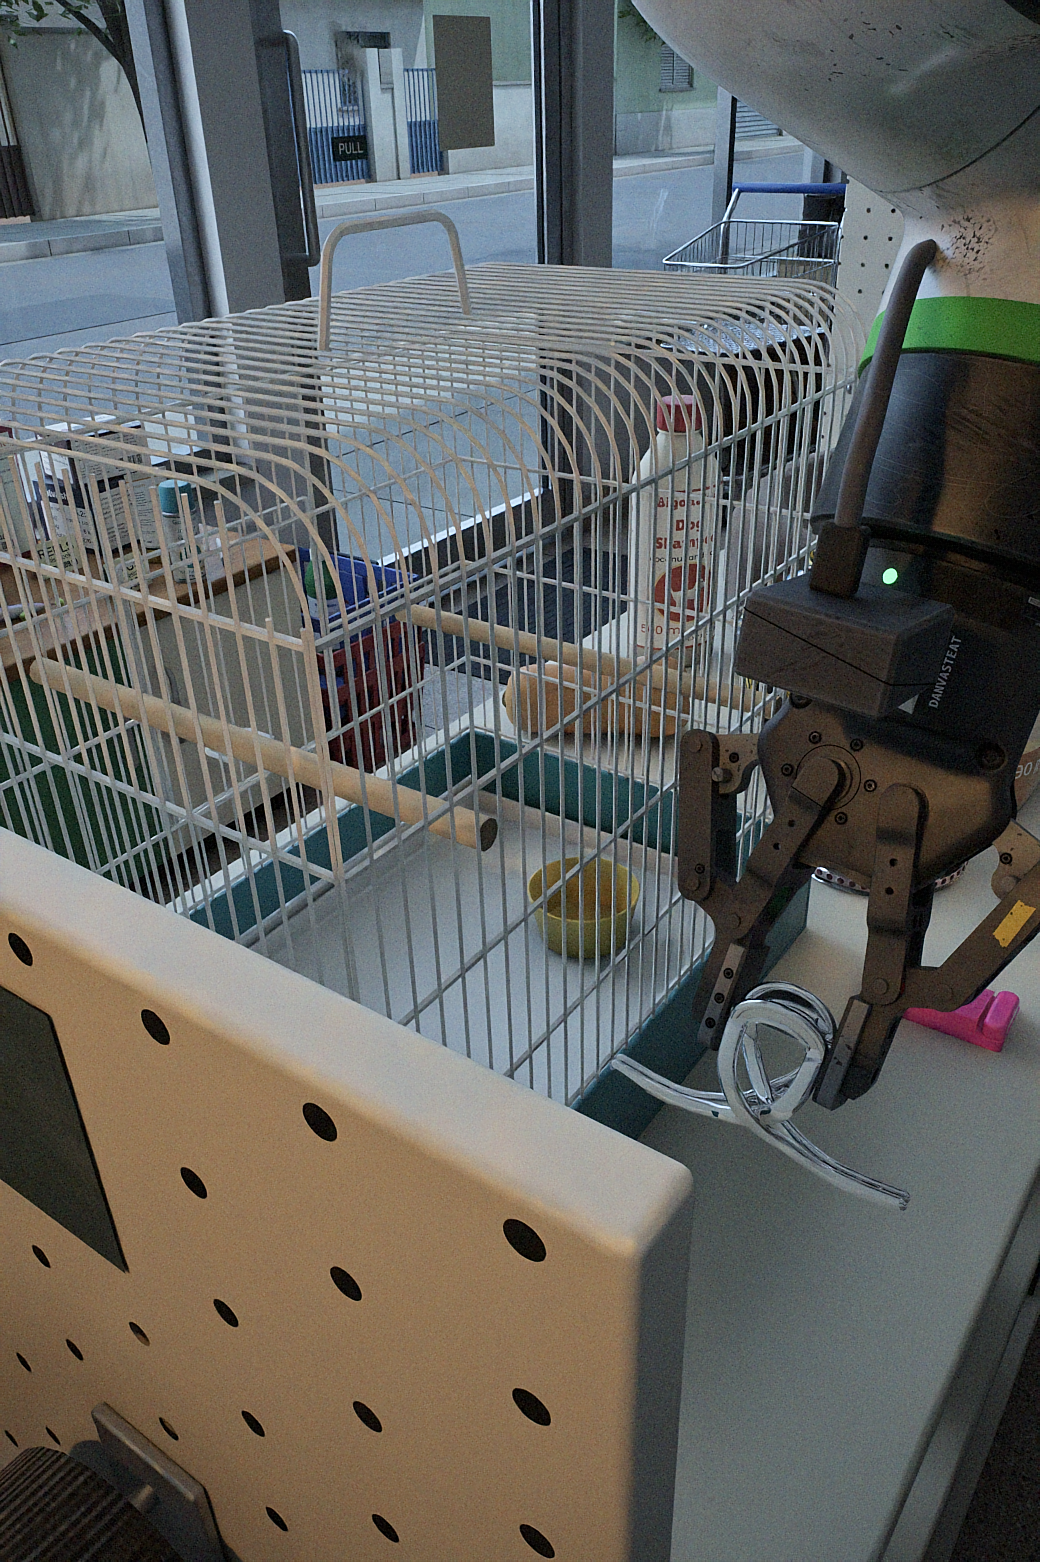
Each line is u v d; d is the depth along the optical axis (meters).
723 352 3.241
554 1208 0.103
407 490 0.290
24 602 0.332
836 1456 0.400
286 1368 0.154
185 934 0.137
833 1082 0.375
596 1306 0.104
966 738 0.351
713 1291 0.456
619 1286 0.101
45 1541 0.196
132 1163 0.155
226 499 2.370
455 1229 0.113
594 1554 0.125
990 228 0.329
